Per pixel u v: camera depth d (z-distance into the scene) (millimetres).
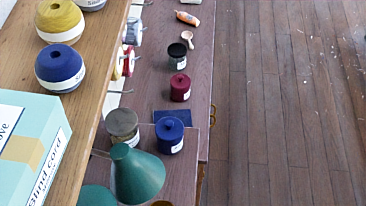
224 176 2281
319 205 2163
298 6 3298
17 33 698
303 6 3298
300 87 2718
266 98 2656
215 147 2408
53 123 487
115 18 723
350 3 3320
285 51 2949
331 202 2174
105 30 702
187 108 1520
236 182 2256
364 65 2850
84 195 1022
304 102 2632
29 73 635
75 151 540
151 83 1605
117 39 688
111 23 714
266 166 2321
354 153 2375
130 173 709
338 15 3219
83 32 699
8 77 630
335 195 2200
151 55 1710
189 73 1640
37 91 610
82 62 595
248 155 2371
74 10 641
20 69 641
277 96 2667
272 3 3327
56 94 606
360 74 2793
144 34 1799
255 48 2972
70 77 573
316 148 2399
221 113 2577
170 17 1877
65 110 586
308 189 2225
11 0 746
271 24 3151
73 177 514
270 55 2923
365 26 3128
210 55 1708
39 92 609
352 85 2727
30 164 438
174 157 1119
